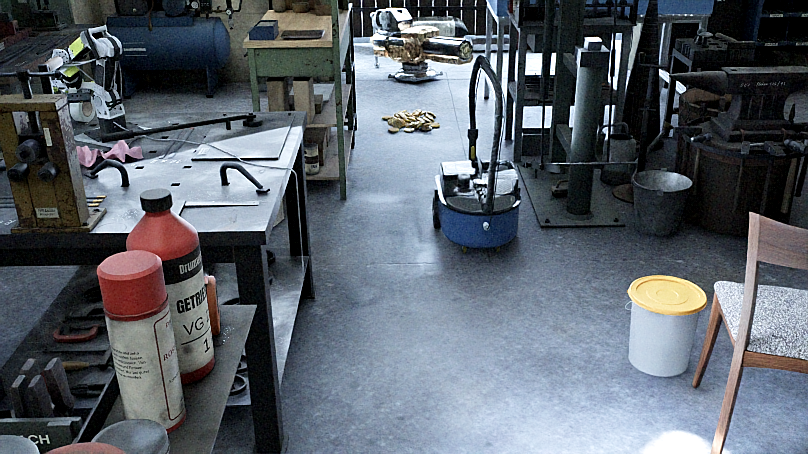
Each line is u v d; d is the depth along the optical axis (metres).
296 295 3.178
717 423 2.767
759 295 2.615
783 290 2.646
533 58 7.641
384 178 4.873
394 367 3.085
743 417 2.795
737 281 3.670
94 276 3.340
